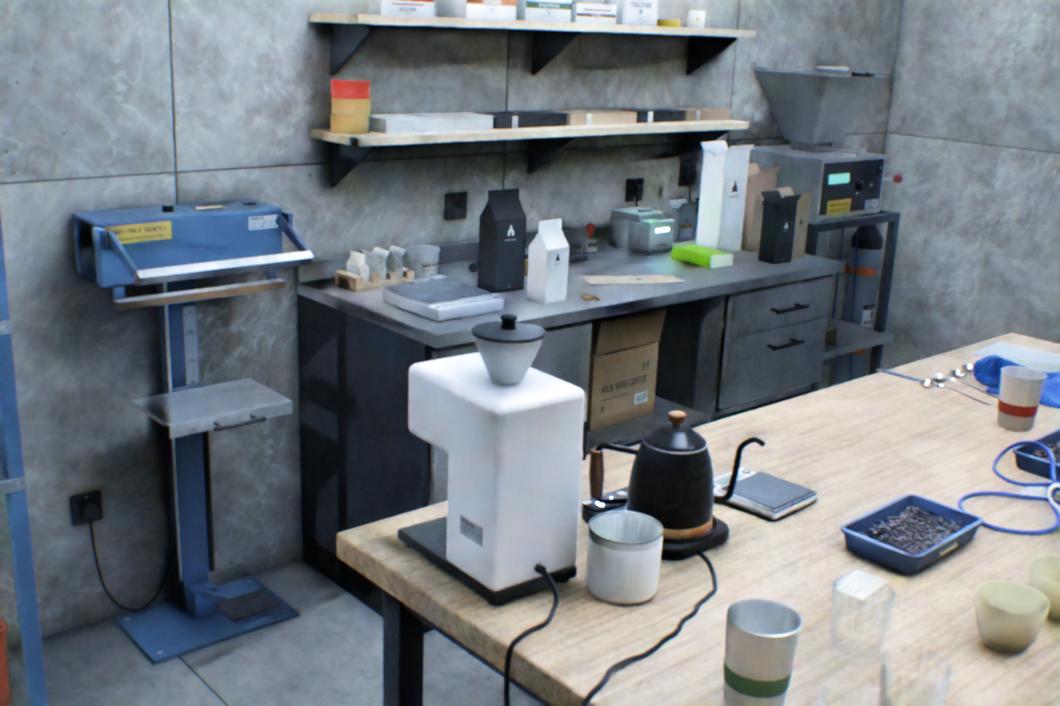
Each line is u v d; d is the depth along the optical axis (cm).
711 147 393.9
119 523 314.3
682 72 418.0
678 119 397.7
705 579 152.9
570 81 383.4
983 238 488.7
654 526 148.9
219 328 320.1
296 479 349.7
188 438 310.4
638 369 362.8
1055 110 456.2
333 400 326.9
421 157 351.9
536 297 318.7
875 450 202.7
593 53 387.1
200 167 304.7
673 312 378.3
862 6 480.7
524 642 135.6
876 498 181.7
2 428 238.1
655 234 389.4
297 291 333.0
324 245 336.1
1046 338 474.3
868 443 206.0
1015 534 170.3
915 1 494.9
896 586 152.8
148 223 277.8
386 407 305.8
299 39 314.5
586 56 385.4
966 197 491.7
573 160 393.1
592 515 166.2
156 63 289.9
